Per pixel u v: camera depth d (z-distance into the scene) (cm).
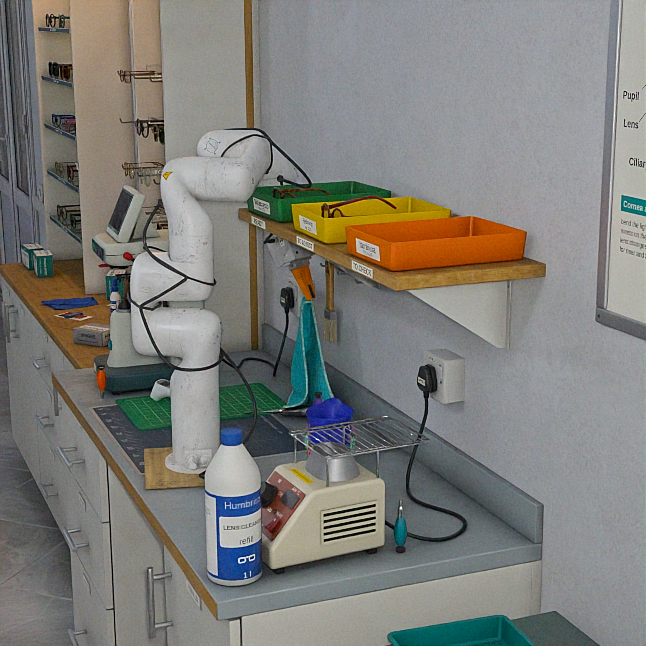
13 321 481.0
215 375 245.1
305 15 293.4
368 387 279.8
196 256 238.5
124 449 262.9
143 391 303.2
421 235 220.3
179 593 225.0
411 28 243.3
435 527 222.3
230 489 195.6
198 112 322.2
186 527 223.0
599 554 199.8
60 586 401.1
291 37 303.0
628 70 179.7
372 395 275.1
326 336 292.5
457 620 212.5
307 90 296.7
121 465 253.7
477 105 222.2
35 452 460.0
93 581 304.8
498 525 223.0
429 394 241.2
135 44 388.6
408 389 260.4
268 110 323.1
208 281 240.9
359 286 279.1
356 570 205.4
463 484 237.7
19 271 485.7
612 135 183.7
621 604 195.5
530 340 213.1
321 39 285.8
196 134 323.2
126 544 291.0
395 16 249.3
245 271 336.5
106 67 430.2
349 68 272.7
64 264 498.8
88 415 285.4
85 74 428.1
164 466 249.7
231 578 199.1
